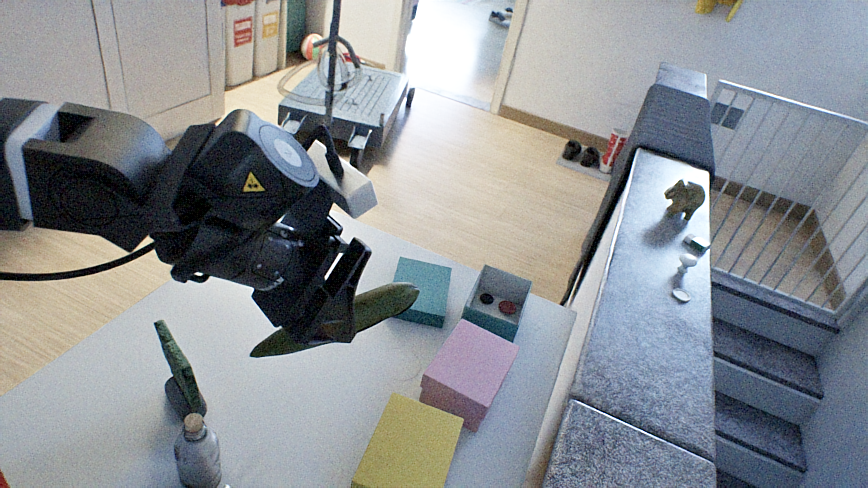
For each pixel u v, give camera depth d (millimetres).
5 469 519
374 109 2774
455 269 892
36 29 1795
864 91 2641
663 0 2808
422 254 909
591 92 3184
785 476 2107
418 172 2692
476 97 3686
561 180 2897
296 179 353
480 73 4120
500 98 3422
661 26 2869
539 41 3167
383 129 2610
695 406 655
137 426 576
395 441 553
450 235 2297
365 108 2765
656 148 1292
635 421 623
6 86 1776
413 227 2297
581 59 3118
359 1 3512
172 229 337
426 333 762
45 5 1793
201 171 348
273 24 3244
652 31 2898
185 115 2546
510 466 615
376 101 2875
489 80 4024
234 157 345
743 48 2763
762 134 2914
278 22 3282
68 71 1949
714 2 2673
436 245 2221
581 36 3058
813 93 2730
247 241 380
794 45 2668
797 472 2093
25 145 310
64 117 352
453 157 2893
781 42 2684
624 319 767
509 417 670
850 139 2759
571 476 549
